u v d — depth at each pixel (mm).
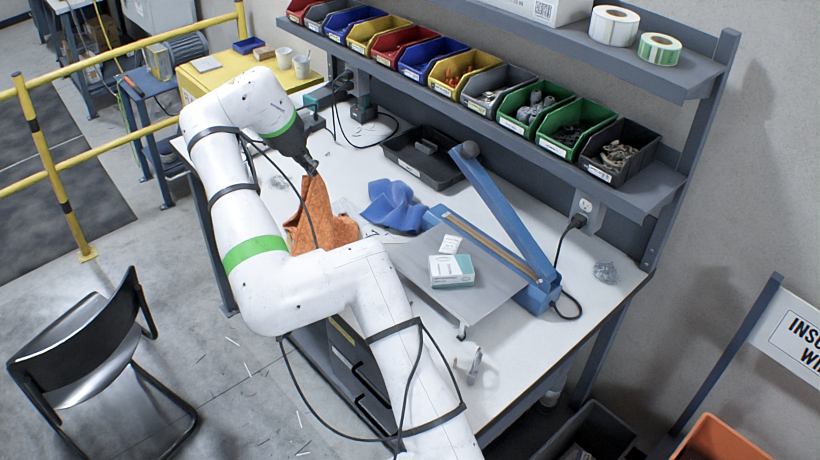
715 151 1247
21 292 2525
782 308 1182
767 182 1171
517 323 1331
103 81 3619
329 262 983
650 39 1032
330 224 1479
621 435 1630
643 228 1441
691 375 1585
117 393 2135
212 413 2101
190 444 1989
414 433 945
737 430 1517
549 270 1301
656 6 1201
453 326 1321
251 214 999
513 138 1340
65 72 2203
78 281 2607
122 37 4576
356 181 1753
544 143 1286
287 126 1187
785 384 1326
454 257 1333
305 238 1469
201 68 2407
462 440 947
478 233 1459
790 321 1175
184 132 1096
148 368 2243
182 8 3053
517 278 1340
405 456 943
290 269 964
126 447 1952
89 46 3868
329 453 1999
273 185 1729
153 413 2079
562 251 1529
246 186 1040
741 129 1170
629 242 1498
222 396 2164
